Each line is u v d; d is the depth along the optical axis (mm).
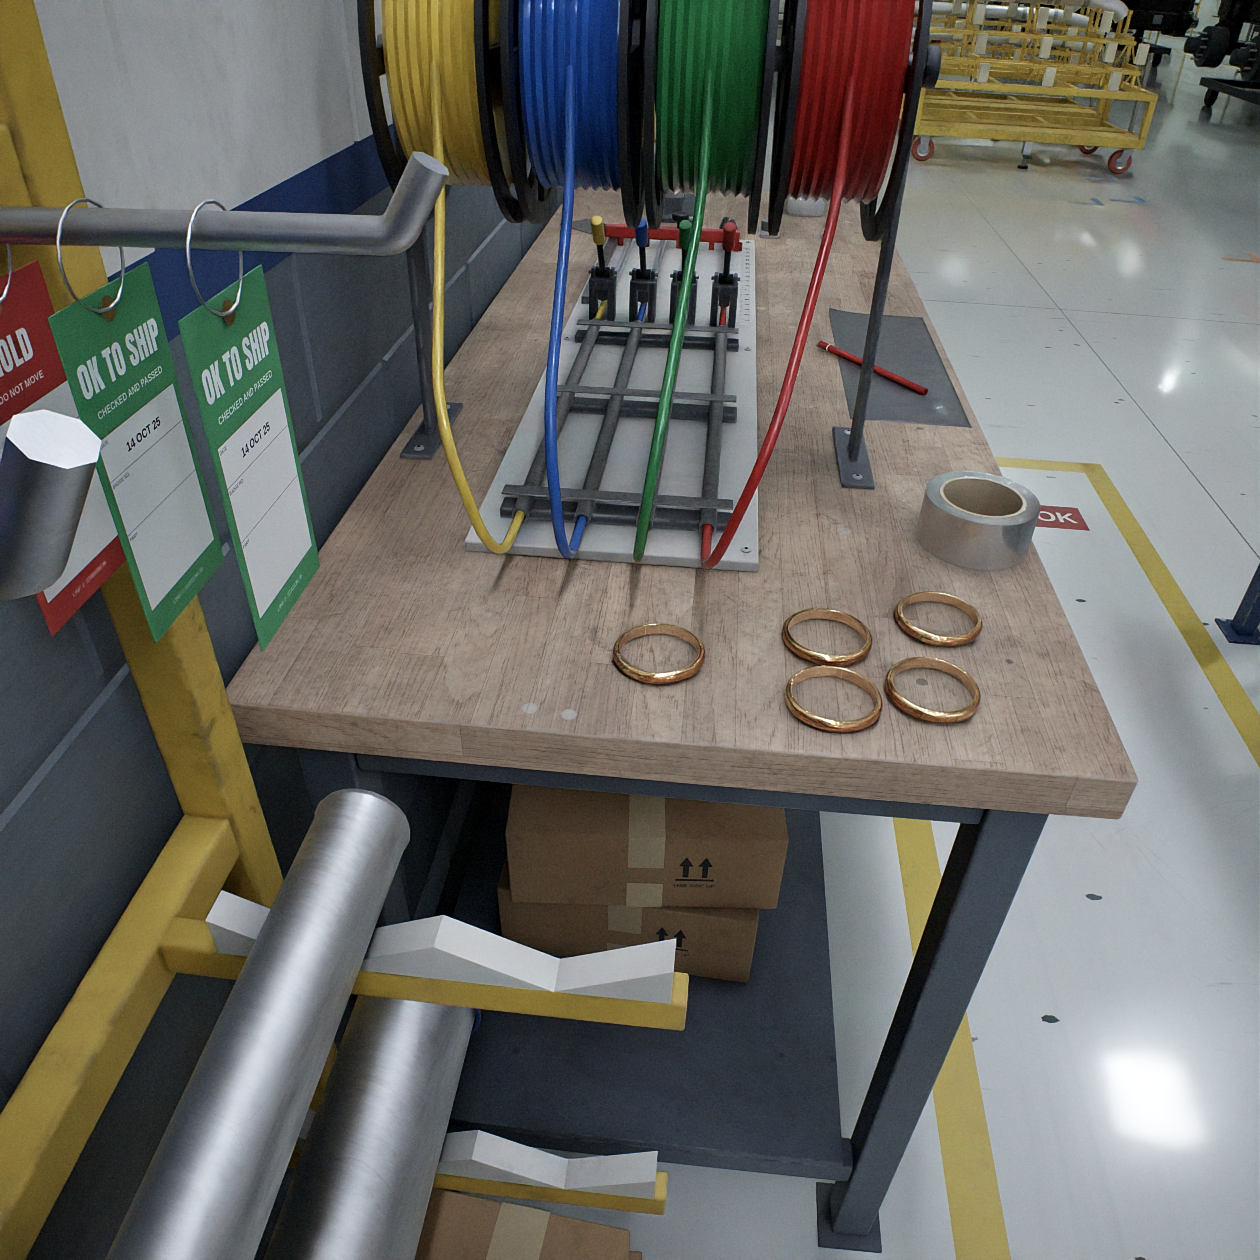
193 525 444
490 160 825
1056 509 2921
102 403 369
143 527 404
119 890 661
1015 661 802
